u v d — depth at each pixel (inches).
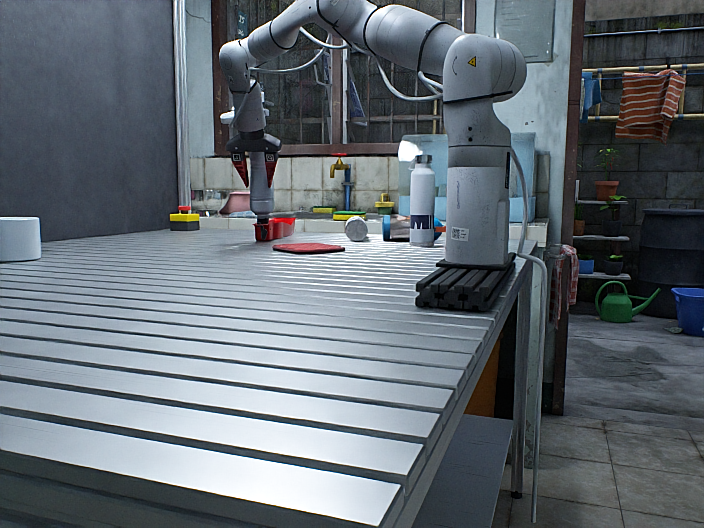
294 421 15.09
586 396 104.00
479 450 61.86
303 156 104.17
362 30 44.34
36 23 58.49
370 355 20.76
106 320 25.80
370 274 39.85
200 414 15.31
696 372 118.06
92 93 65.78
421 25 37.90
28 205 58.77
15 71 56.60
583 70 181.12
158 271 40.49
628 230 184.59
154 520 11.71
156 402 16.46
